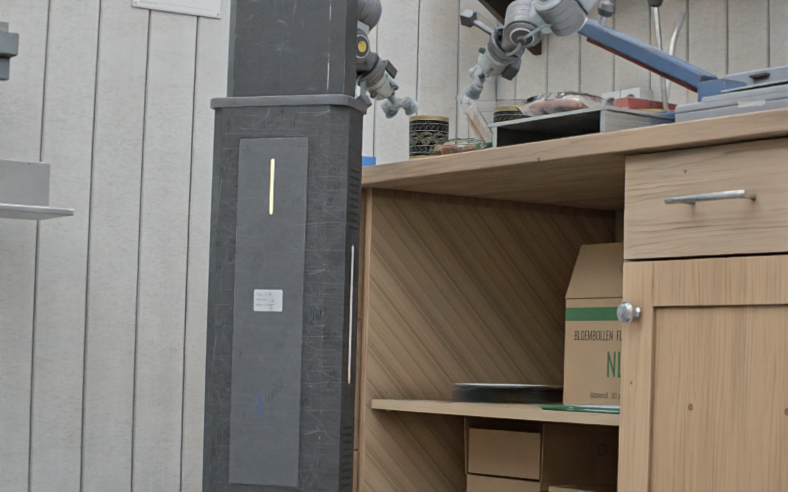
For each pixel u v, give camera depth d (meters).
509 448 3.173
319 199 2.545
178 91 3.611
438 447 3.367
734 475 2.423
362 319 3.300
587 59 3.818
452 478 3.384
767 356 2.383
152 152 3.572
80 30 3.483
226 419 2.569
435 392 3.367
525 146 2.827
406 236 3.340
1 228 3.372
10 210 3.082
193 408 3.606
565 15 2.909
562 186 3.173
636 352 2.606
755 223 2.407
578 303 3.095
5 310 3.371
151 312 3.559
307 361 2.535
